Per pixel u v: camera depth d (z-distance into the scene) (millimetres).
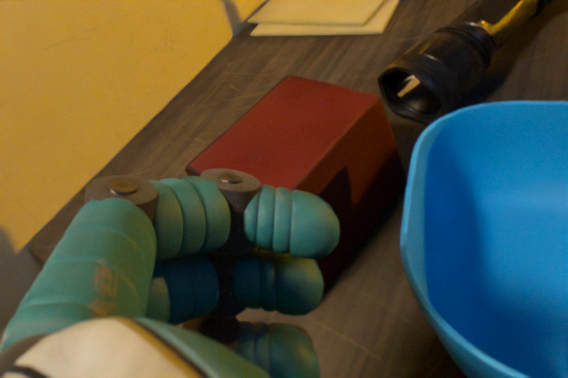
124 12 327
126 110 326
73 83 298
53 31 289
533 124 157
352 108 182
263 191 96
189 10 372
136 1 335
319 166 165
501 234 157
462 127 165
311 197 94
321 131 178
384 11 329
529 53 236
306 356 94
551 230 152
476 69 214
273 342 96
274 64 334
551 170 158
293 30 363
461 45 217
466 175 168
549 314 133
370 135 180
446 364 137
